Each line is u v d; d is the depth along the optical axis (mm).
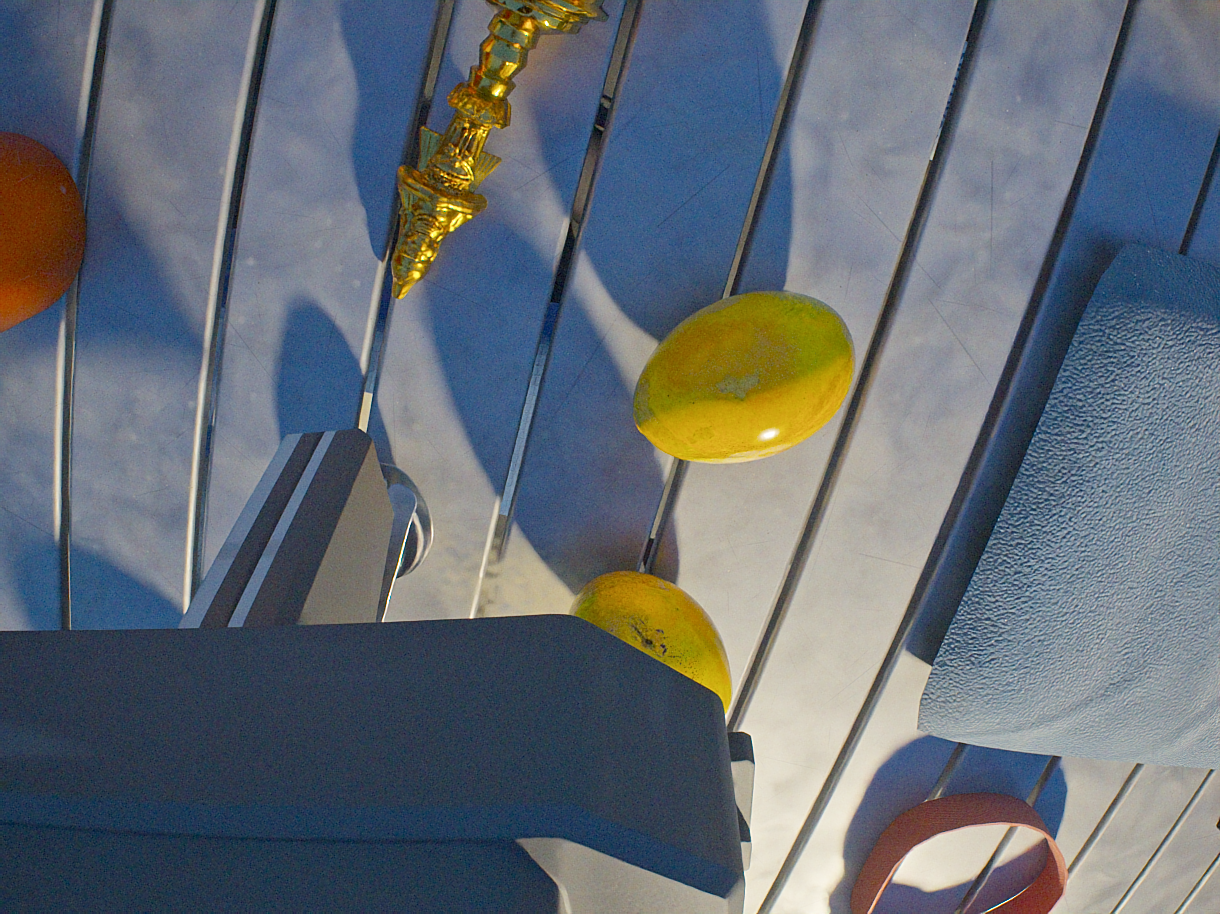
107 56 296
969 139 326
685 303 346
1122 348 335
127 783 76
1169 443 348
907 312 352
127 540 371
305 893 70
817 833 457
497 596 390
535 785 74
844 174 330
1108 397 342
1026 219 339
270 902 69
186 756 78
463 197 310
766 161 730
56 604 382
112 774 77
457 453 364
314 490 134
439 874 71
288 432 357
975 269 346
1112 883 500
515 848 74
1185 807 485
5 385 341
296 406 353
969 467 388
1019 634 382
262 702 83
